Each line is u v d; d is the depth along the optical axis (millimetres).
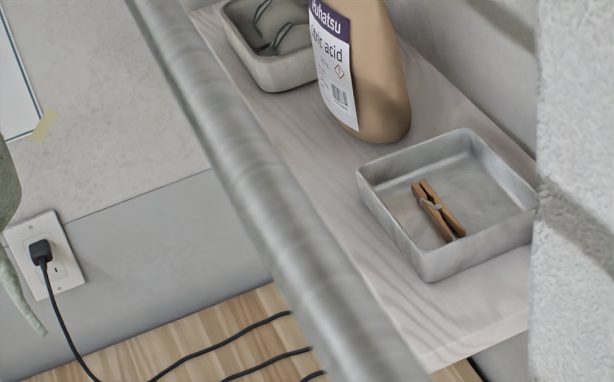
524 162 762
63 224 1155
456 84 899
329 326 198
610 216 331
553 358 415
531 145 791
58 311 1094
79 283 1198
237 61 959
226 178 251
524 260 673
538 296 402
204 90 280
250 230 235
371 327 195
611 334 361
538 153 351
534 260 390
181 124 1156
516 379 1043
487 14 776
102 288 1226
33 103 1057
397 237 687
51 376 1227
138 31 1071
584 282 369
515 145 781
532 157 798
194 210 1225
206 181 1210
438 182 751
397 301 659
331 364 194
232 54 972
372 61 738
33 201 1122
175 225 1224
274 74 880
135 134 1136
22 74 1034
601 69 291
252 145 253
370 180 748
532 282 400
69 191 1137
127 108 1114
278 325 1251
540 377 430
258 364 1200
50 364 1252
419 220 717
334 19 746
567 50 306
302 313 207
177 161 1180
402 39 946
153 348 1246
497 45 781
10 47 1012
